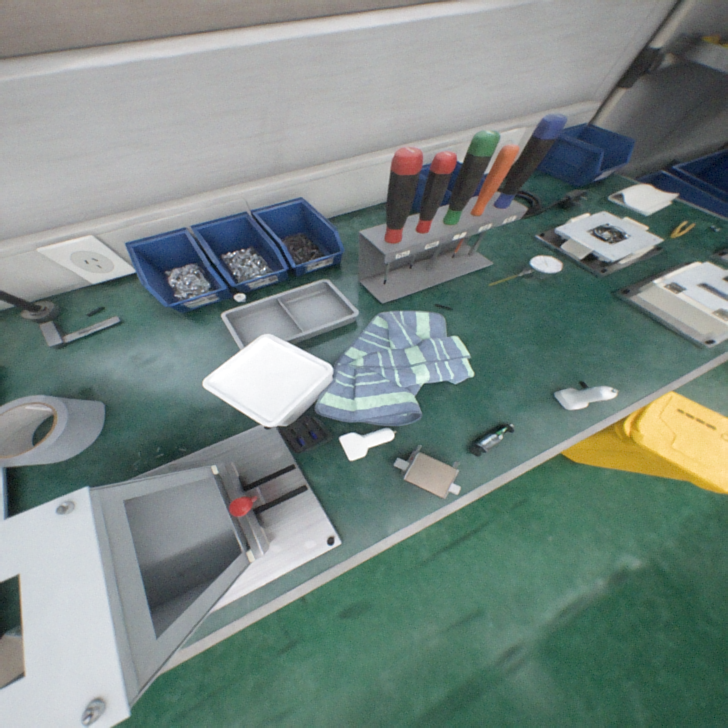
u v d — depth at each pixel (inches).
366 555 10.06
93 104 11.16
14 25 10.32
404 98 15.94
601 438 29.57
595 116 23.47
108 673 4.33
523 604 31.71
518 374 13.68
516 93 18.64
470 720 27.36
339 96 14.49
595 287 16.53
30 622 4.66
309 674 29.20
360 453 11.25
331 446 12.07
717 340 14.10
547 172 23.18
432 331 15.01
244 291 16.50
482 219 13.23
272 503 10.45
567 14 15.47
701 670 28.77
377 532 10.41
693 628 30.40
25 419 12.22
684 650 29.55
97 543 5.22
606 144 21.36
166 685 29.00
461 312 15.76
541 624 30.82
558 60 17.74
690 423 25.58
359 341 14.77
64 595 4.83
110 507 5.95
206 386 10.67
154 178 14.39
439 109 17.42
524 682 28.59
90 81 10.59
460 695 28.22
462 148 19.69
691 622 30.65
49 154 11.95
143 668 4.67
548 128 10.04
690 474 23.57
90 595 4.82
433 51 14.40
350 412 12.61
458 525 35.79
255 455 11.66
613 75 20.64
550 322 15.27
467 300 16.21
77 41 11.20
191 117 12.79
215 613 9.32
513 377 13.60
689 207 20.40
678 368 13.67
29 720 4.09
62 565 5.05
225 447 11.85
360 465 11.65
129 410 13.12
